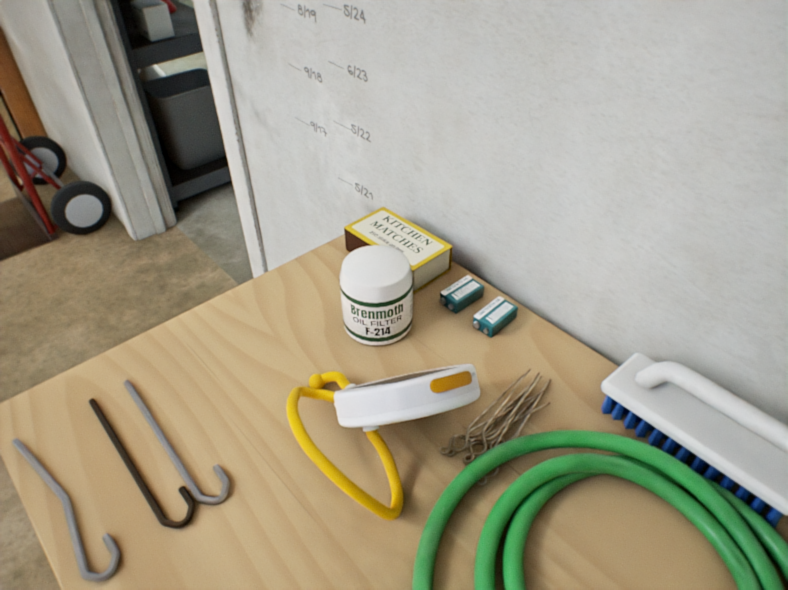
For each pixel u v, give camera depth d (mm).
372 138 788
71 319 1845
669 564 455
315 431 551
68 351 1742
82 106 1849
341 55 758
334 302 685
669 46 448
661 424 510
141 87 1975
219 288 1947
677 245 518
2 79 2387
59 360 1716
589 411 565
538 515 487
